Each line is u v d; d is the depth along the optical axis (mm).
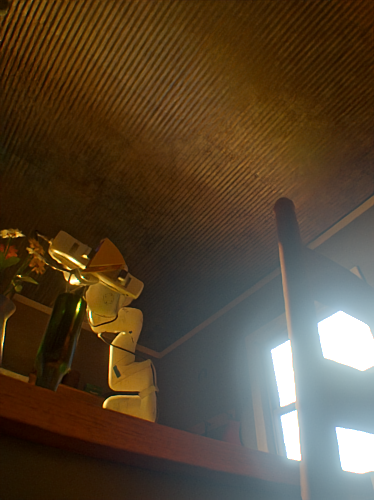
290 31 1634
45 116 1960
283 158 2127
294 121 1958
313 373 264
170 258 2734
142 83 1827
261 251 2674
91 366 3125
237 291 2994
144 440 397
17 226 2535
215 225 2501
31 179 2255
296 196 2320
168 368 3445
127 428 393
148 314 3253
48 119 1969
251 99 1877
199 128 2001
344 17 1578
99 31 1649
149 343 3601
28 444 363
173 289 2998
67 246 625
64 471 369
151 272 2847
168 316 3263
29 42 1679
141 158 2141
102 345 3339
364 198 2311
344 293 366
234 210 2412
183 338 3460
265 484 491
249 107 1910
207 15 1599
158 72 1789
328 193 2296
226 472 440
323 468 217
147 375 1082
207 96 1876
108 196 2339
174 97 1876
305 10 1565
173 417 2982
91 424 370
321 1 1535
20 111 1932
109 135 2041
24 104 1906
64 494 354
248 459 474
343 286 377
